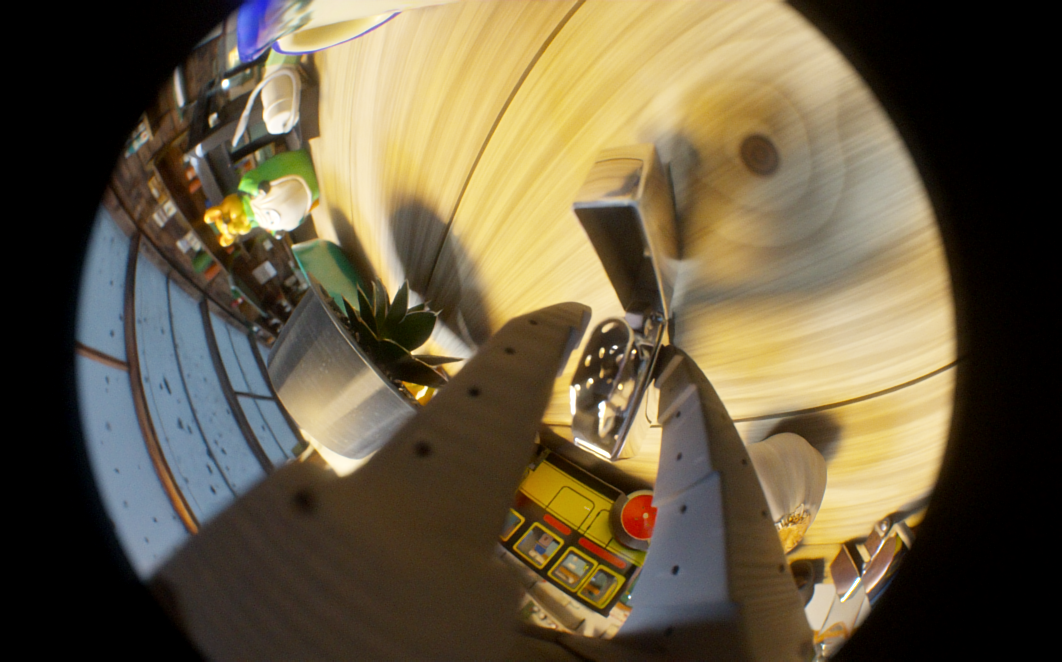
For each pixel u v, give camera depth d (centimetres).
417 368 16.2
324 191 24.9
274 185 18.5
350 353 11.0
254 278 199.2
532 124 6.0
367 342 15.1
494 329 15.7
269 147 72.5
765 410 6.0
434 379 16.1
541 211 8.3
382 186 14.2
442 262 15.0
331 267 23.6
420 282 19.2
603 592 13.9
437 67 5.7
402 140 10.0
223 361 158.0
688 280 6.2
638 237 6.2
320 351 10.7
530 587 199.4
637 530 12.5
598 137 5.2
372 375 11.6
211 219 14.3
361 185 16.2
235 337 209.1
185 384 79.9
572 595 10.8
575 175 6.5
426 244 15.0
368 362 10.7
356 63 6.9
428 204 12.2
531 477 18.2
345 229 26.6
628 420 5.4
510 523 26.7
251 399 193.0
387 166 12.3
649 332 5.6
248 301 194.0
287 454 212.9
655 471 13.0
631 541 11.9
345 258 25.8
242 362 206.9
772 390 5.6
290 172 19.9
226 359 166.5
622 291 6.1
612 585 14.1
